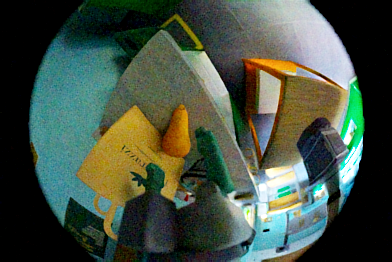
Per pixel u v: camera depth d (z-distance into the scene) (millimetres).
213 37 691
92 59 354
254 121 1151
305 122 258
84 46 262
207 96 186
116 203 116
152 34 501
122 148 174
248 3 361
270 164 458
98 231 124
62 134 182
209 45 748
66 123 212
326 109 181
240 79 892
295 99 227
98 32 339
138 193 168
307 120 250
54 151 117
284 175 1021
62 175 123
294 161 410
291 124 285
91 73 361
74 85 257
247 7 399
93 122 362
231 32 623
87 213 145
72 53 184
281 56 611
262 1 283
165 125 256
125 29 619
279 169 1300
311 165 220
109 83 483
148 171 139
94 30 292
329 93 140
